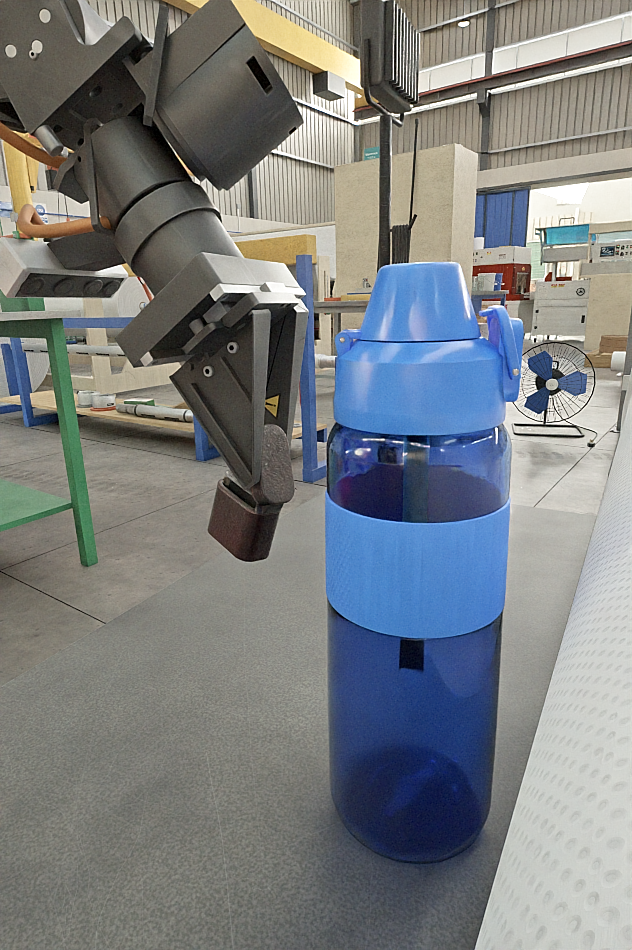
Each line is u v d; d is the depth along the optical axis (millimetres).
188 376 333
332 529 226
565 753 127
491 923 107
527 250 9874
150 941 220
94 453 3371
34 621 1593
